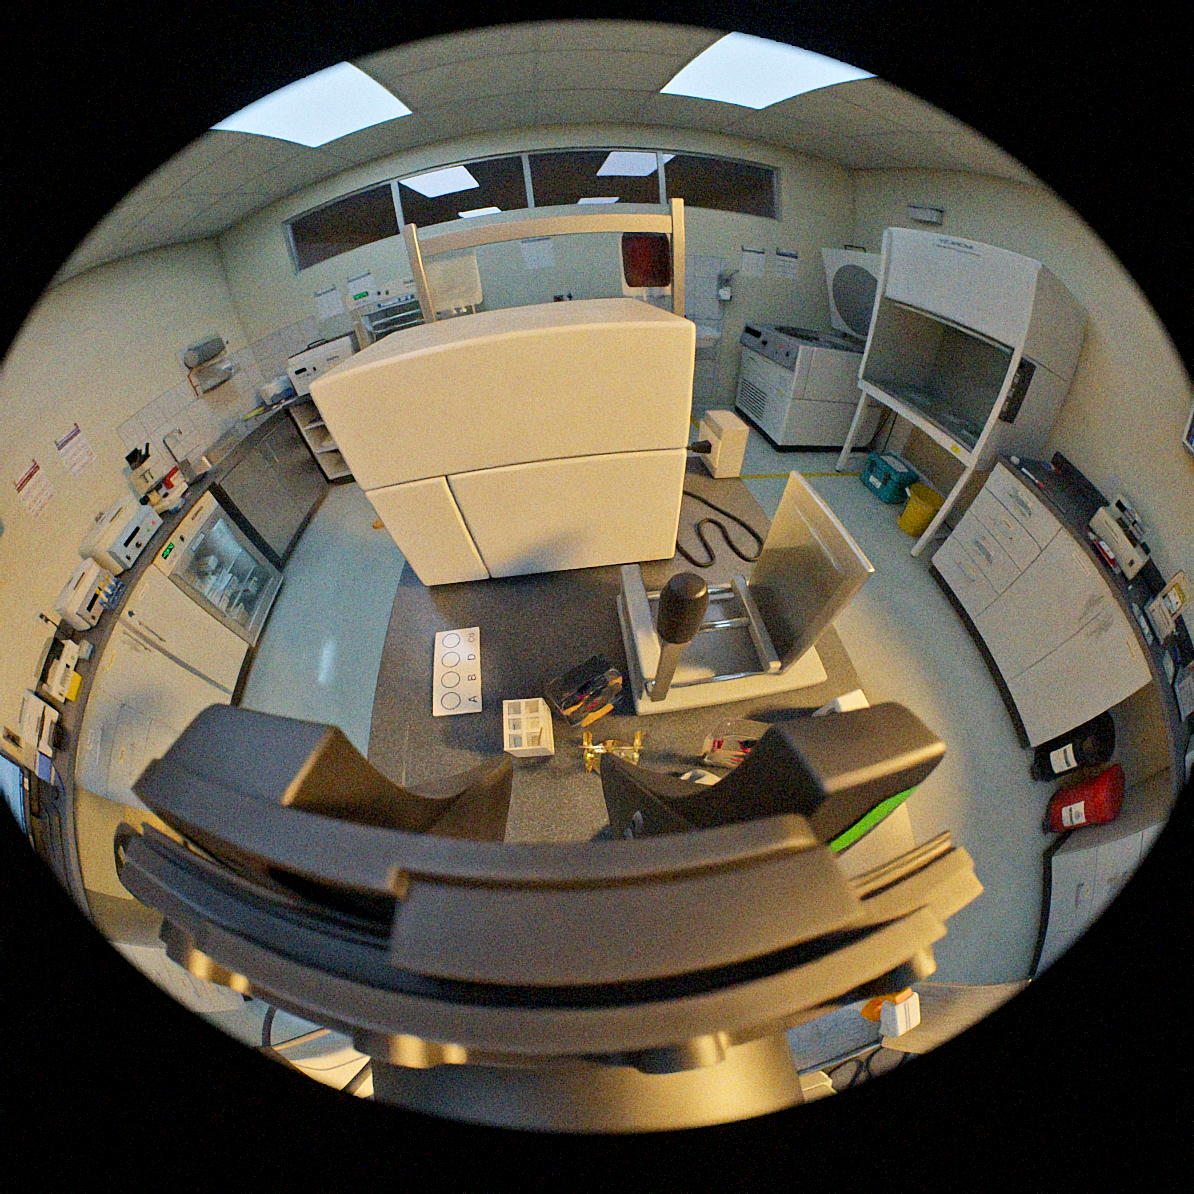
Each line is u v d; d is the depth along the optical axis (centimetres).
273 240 113.6
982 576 120.6
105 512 79.0
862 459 243.0
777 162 104.3
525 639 55.3
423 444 40.1
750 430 272.3
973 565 125.9
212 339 131.1
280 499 193.0
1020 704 91.8
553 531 54.8
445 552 55.8
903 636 140.9
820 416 220.1
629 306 41.1
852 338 225.9
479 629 56.9
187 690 99.3
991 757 91.1
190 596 113.2
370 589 182.3
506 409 38.1
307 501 222.8
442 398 35.7
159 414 114.8
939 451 183.9
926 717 113.0
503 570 60.8
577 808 38.4
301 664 151.6
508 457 43.4
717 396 297.4
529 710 44.6
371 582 185.7
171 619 98.6
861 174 87.8
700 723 44.8
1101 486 64.3
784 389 211.7
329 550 207.4
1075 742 57.4
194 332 118.9
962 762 94.8
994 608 113.6
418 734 45.4
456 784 7.3
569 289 210.8
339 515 232.5
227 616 136.6
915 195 67.6
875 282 141.5
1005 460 93.2
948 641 134.7
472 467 43.9
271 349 193.9
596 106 61.8
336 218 183.8
